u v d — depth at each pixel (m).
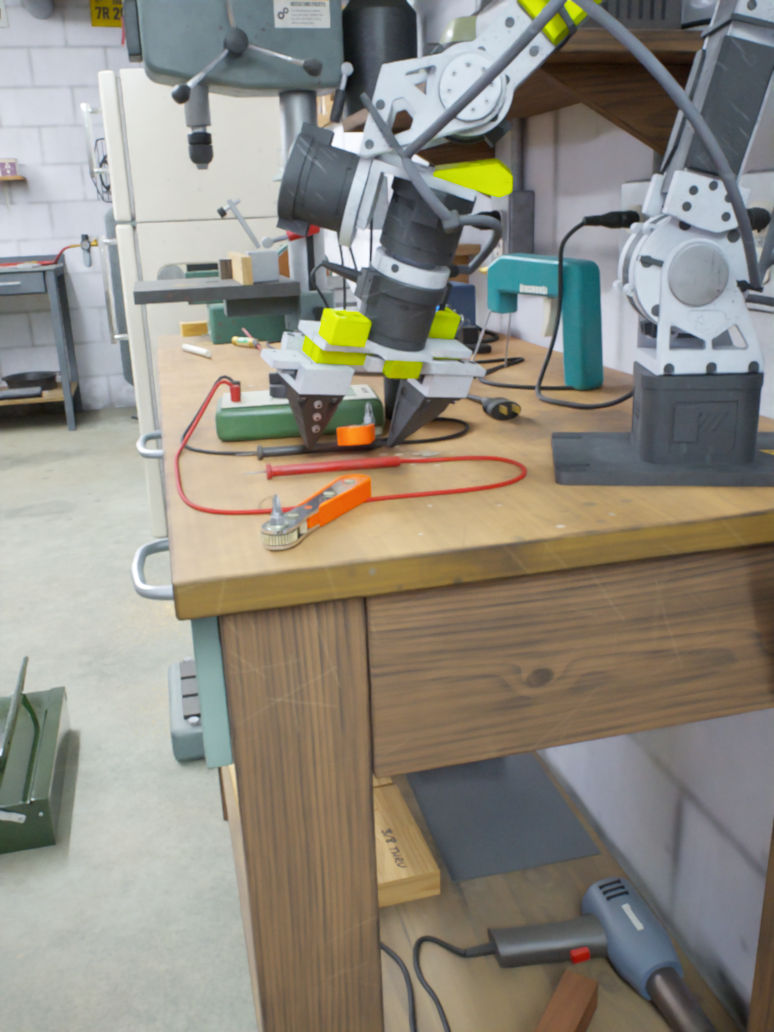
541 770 1.454
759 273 0.620
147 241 2.861
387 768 0.600
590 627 0.605
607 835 1.318
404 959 1.095
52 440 4.838
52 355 5.472
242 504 0.653
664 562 0.604
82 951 1.415
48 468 4.277
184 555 0.557
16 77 4.999
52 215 5.247
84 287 5.403
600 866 1.238
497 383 1.047
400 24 1.663
